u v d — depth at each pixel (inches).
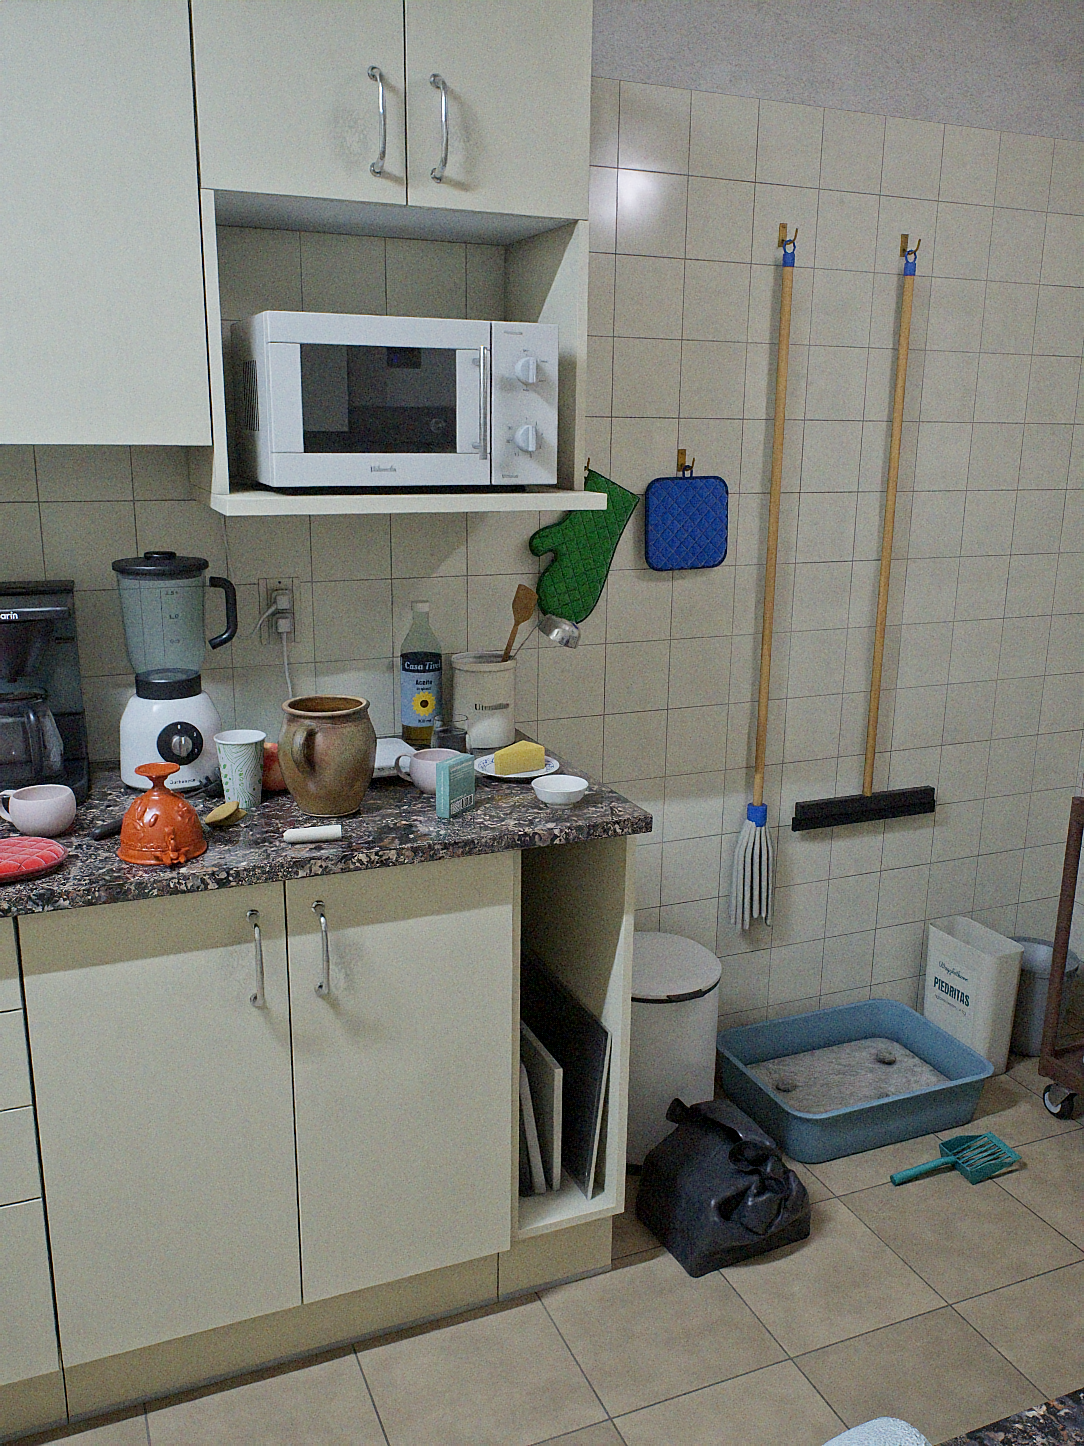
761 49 91.81
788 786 108.99
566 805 75.48
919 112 98.32
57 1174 66.71
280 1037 70.03
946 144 99.99
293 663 88.71
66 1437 72.25
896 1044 115.74
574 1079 86.22
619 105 88.54
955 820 117.88
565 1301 83.97
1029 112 102.41
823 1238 90.83
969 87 99.59
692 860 106.76
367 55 68.74
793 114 94.06
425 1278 81.03
